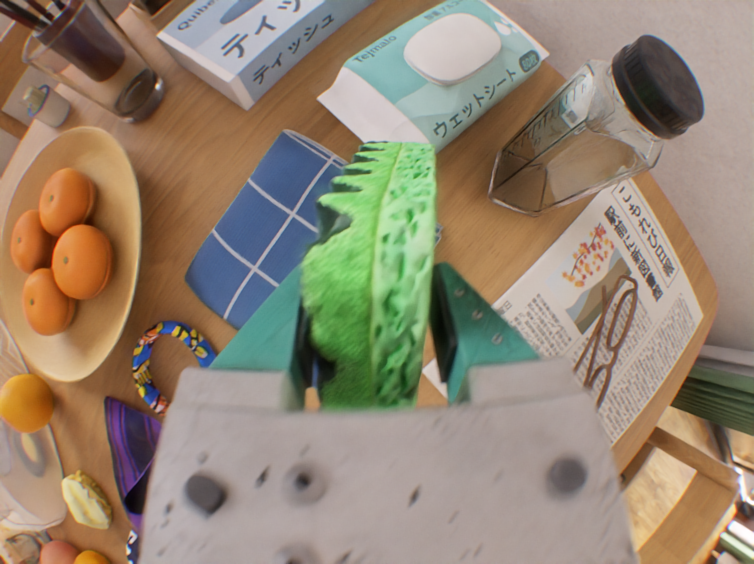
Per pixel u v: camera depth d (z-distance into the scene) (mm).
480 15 220
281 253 249
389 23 264
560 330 255
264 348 80
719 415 476
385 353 88
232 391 67
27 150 252
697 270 267
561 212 263
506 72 222
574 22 379
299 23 217
